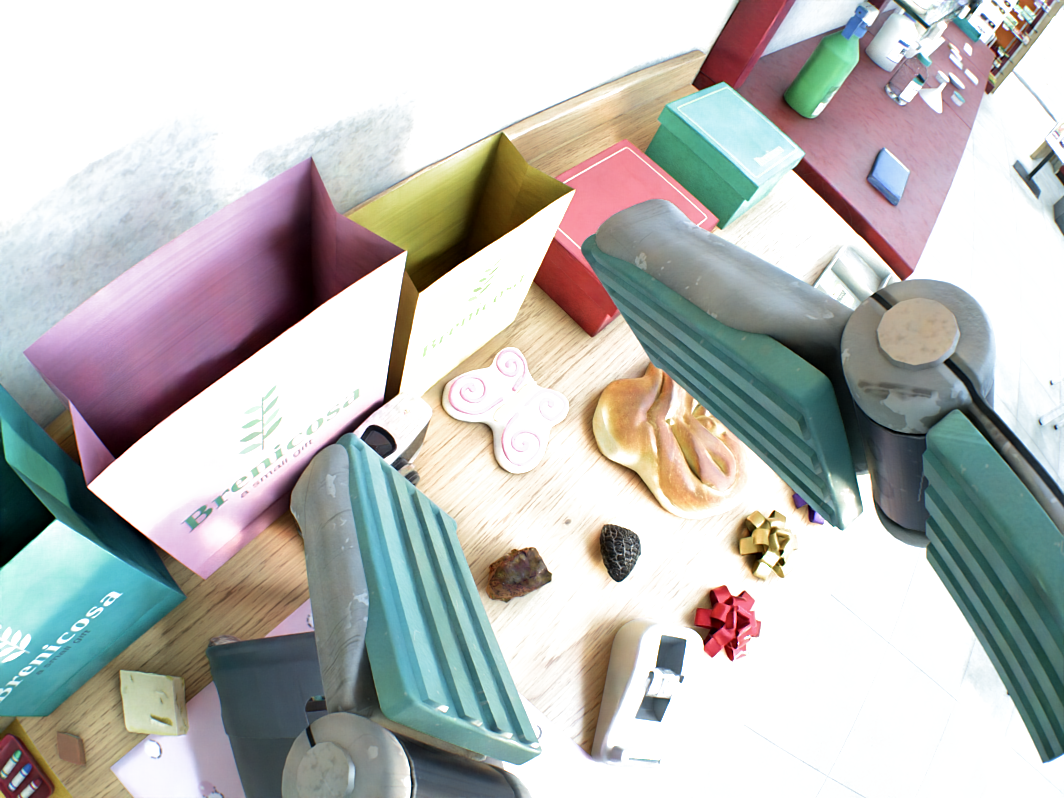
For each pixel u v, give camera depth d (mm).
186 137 307
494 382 535
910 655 1539
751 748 1321
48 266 280
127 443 350
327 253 340
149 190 314
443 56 437
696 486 509
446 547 89
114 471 219
